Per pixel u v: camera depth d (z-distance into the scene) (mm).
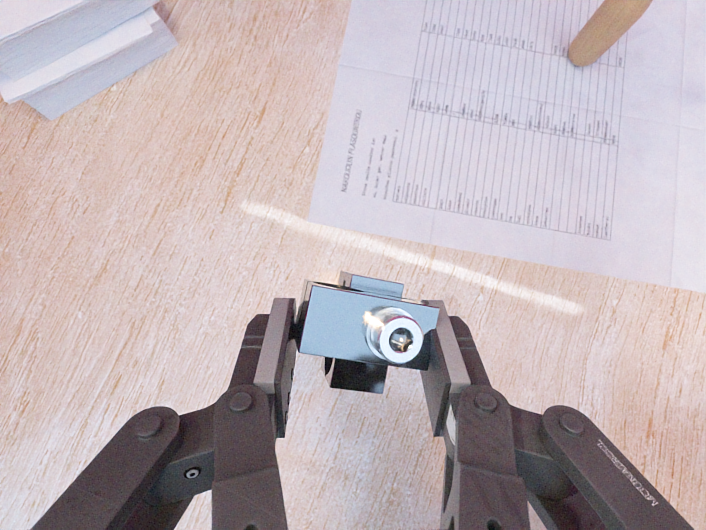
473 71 375
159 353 329
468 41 380
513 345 339
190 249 342
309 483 318
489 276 347
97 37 328
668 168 367
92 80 347
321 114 364
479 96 372
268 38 374
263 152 357
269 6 379
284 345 113
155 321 333
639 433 332
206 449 90
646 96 377
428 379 123
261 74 368
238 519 69
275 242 346
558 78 377
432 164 360
